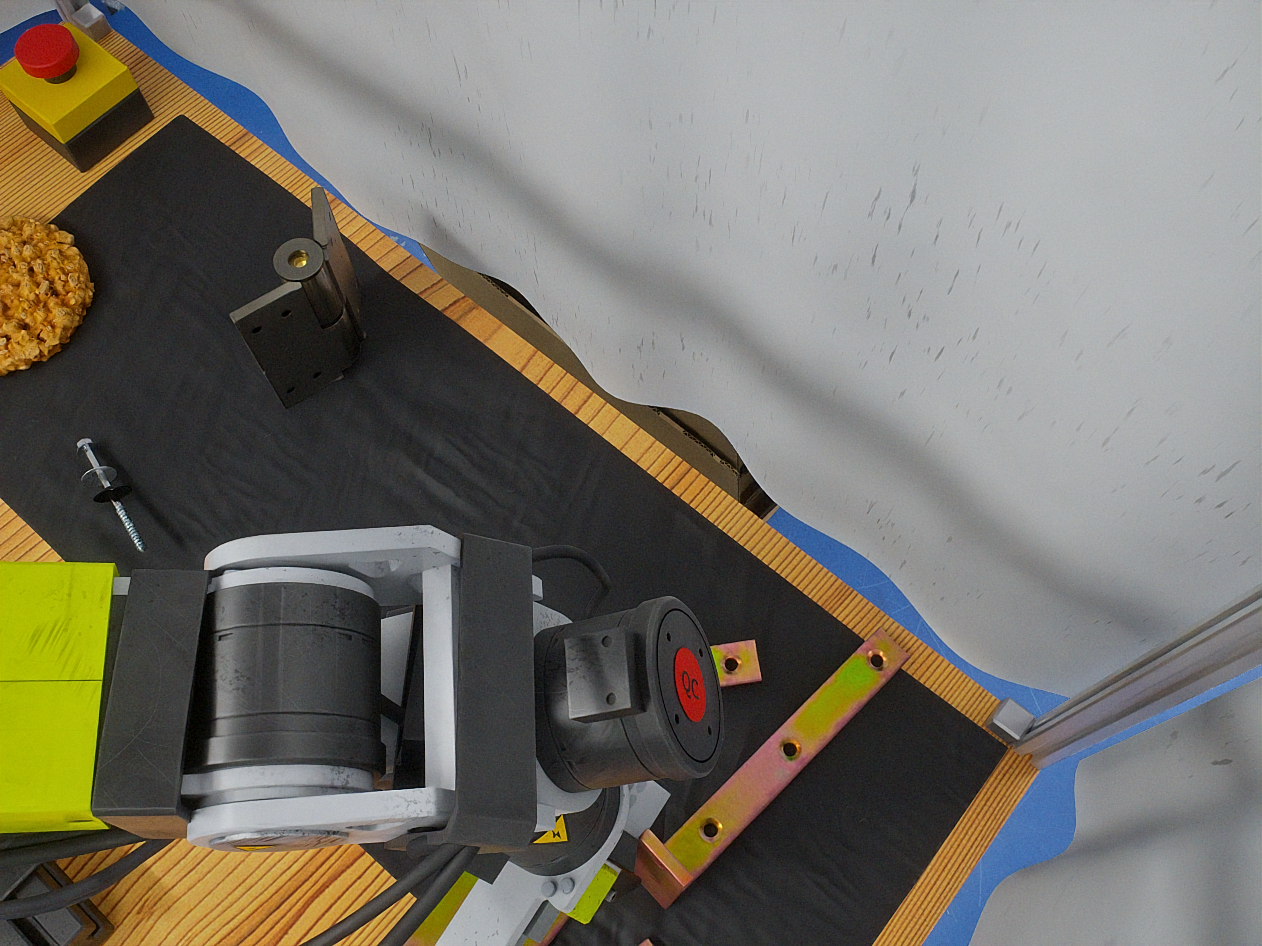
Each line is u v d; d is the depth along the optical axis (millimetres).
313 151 779
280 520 698
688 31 440
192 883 612
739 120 465
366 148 711
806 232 472
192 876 614
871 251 461
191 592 306
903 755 643
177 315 757
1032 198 389
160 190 799
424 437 722
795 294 514
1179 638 466
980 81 366
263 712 292
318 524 697
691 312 624
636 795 448
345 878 614
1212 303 343
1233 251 324
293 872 615
